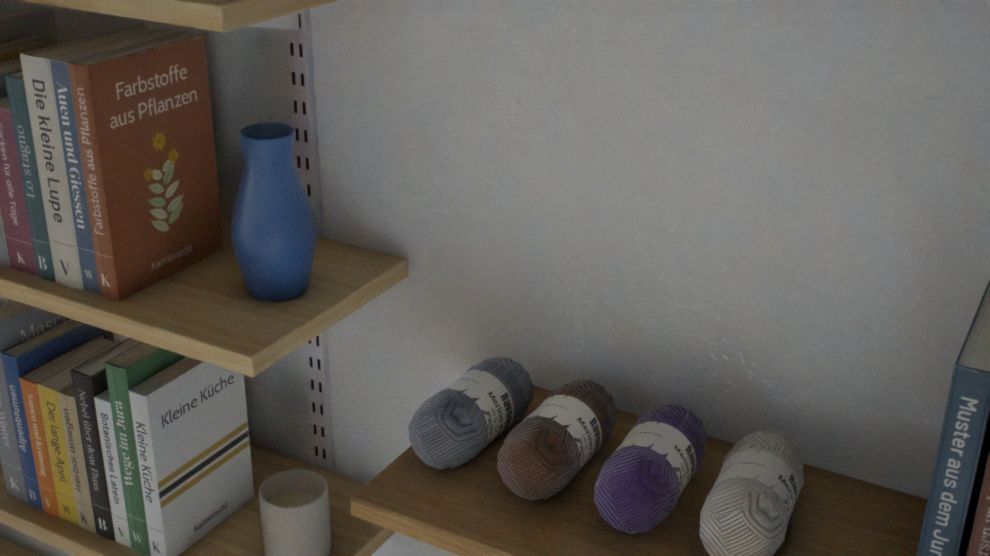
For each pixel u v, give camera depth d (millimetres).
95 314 1137
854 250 1018
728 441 1153
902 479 1074
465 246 1229
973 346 836
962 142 941
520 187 1168
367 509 1048
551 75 1105
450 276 1254
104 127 1085
